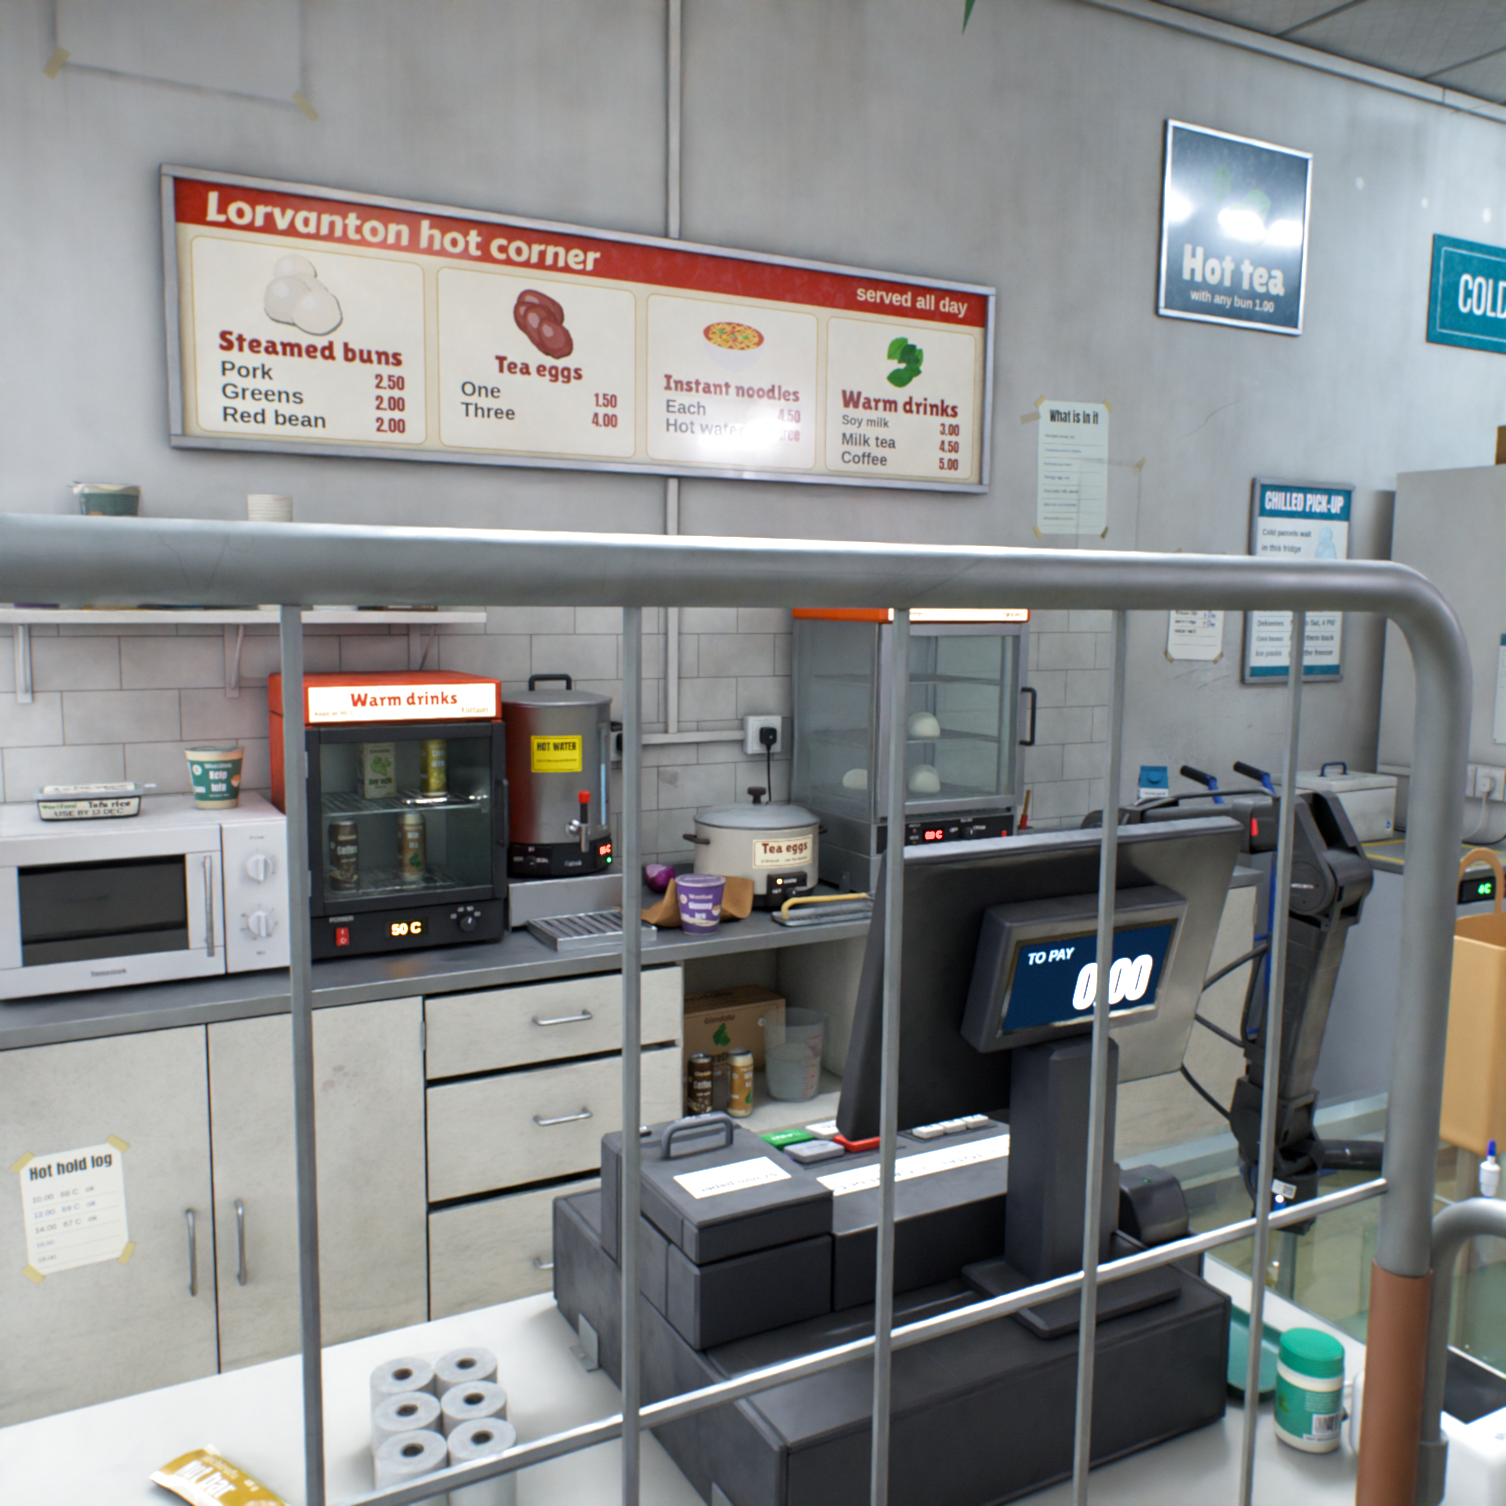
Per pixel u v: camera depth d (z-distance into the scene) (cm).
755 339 304.8
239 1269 219.9
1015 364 342.5
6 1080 203.4
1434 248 412.5
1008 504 346.4
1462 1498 93.4
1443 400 423.6
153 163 245.0
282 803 252.4
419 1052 233.8
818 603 42.1
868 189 316.5
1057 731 362.0
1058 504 354.1
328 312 260.5
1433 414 422.0
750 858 281.0
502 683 286.6
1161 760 382.4
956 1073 103.6
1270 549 392.8
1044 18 335.0
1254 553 389.0
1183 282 365.4
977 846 97.5
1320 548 402.9
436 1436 94.0
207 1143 218.4
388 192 265.0
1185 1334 102.8
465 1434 94.3
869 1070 99.0
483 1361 103.2
